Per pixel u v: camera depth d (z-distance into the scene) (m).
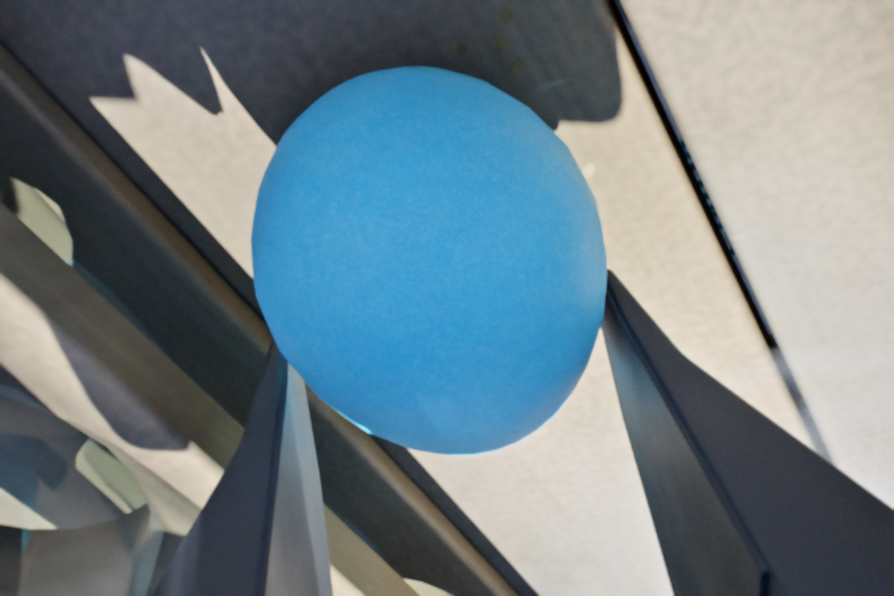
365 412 0.154
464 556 0.272
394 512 0.257
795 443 0.137
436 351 0.140
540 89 0.179
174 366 0.185
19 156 0.182
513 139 0.143
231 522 0.141
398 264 0.136
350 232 0.137
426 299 0.137
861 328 0.219
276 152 0.151
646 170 0.191
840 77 0.177
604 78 0.177
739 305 0.215
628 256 0.206
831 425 0.242
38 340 0.162
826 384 0.232
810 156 0.188
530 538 0.278
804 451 0.135
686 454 0.142
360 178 0.136
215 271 0.209
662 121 0.186
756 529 0.126
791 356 0.226
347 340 0.142
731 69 0.176
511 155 0.141
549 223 0.143
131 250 0.197
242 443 0.154
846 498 0.128
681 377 0.151
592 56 0.174
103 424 0.177
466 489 0.263
